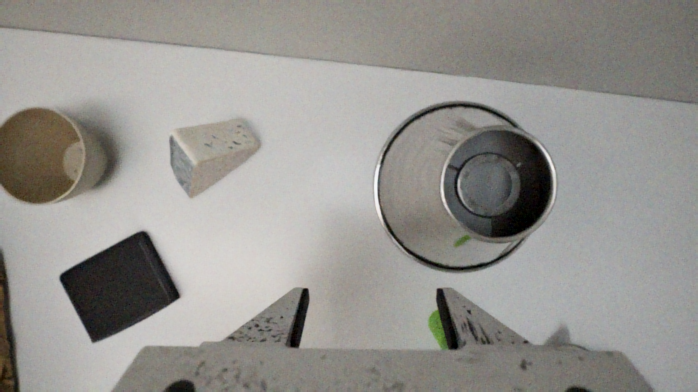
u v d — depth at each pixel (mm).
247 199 427
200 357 79
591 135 421
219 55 425
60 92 428
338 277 426
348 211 425
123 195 429
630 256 421
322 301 427
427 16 298
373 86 423
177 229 428
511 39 320
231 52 425
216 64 426
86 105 428
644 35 286
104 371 431
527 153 422
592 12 264
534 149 364
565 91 420
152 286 411
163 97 427
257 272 428
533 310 424
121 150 428
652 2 243
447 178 423
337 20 323
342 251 426
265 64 425
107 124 428
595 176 421
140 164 428
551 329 424
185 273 429
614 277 422
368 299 426
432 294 425
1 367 409
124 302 412
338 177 425
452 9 283
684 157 419
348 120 424
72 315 431
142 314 412
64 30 420
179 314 429
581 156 421
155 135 427
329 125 425
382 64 417
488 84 422
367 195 425
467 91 422
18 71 429
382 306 426
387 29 330
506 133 422
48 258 431
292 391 71
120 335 431
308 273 427
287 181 426
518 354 76
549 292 423
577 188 421
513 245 377
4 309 432
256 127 426
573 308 423
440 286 425
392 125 424
